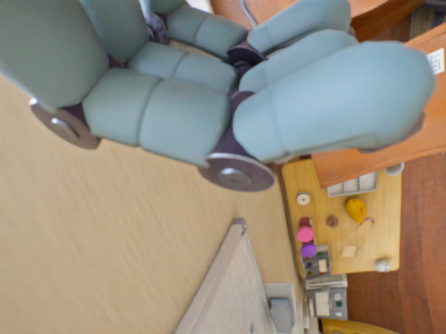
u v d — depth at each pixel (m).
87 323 0.091
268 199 0.582
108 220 0.123
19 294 0.073
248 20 0.340
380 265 0.726
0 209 0.072
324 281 0.915
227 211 0.304
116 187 0.136
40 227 0.082
